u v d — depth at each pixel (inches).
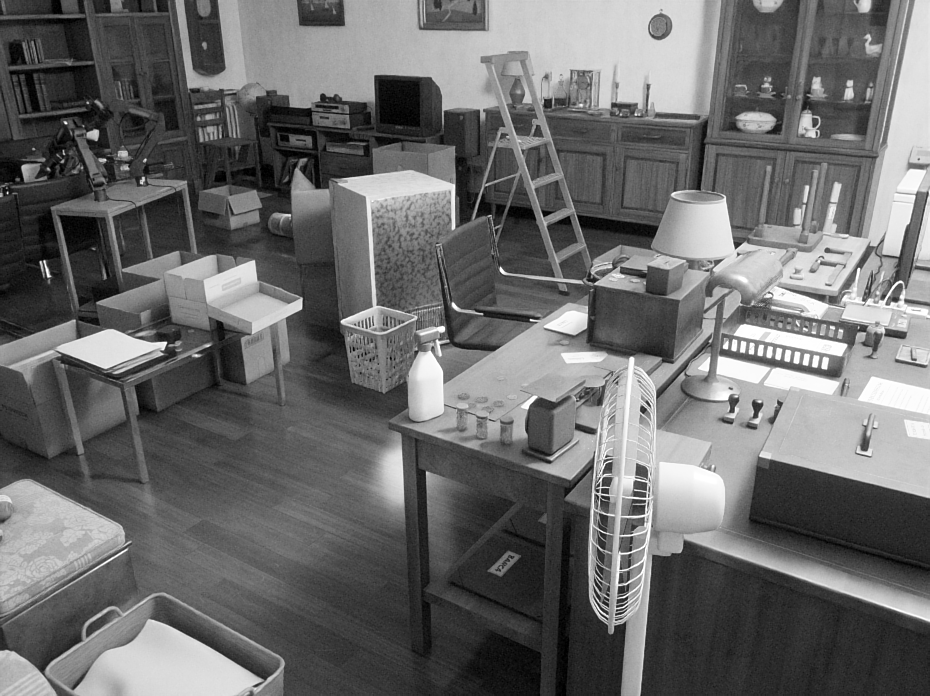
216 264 142.40
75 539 83.64
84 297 195.37
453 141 259.04
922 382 83.11
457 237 127.56
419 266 158.24
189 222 191.12
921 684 54.03
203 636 84.44
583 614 68.56
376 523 111.44
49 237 171.49
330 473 123.31
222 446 131.00
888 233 127.41
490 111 250.25
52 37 259.62
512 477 73.13
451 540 107.82
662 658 65.49
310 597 97.67
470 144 259.53
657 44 236.06
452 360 161.79
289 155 304.03
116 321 138.27
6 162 188.09
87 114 270.94
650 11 233.93
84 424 131.91
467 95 276.29
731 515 61.90
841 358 83.24
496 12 260.02
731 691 62.85
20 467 125.44
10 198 153.50
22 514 87.44
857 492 56.15
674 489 46.30
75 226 175.72
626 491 47.73
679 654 64.39
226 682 77.22
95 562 83.72
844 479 56.29
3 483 121.29
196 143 302.65
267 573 101.82
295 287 203.71
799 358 85.59
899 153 212.05
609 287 90.46
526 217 267.99
